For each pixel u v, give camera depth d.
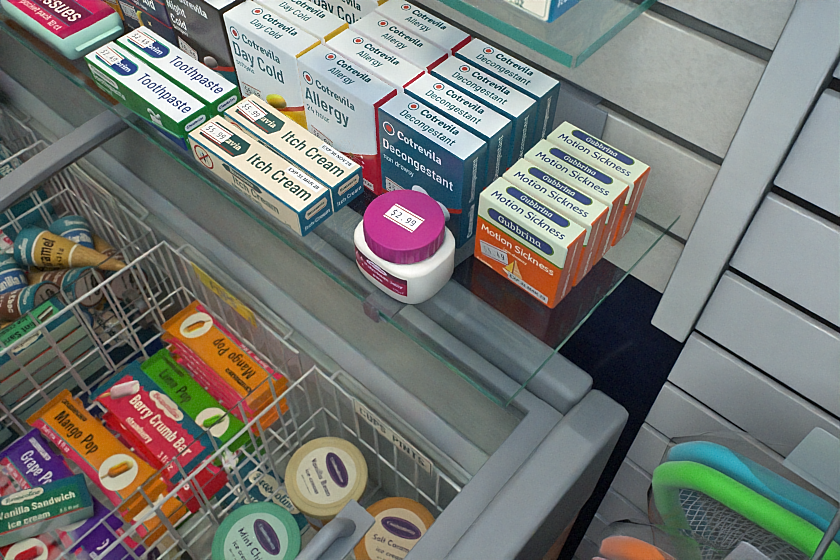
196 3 0.521
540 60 0.510
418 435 0.841
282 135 0.513
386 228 0.431
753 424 0.589
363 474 0.912
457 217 0.459
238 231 0.858
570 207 0.427
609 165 0.447
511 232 0.435
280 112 0.527
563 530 0.742
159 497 0.956
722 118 0.442
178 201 0.941
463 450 0.783
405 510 0.886
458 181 0.435
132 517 0.922
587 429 0.611
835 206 0.427
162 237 1.090
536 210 0.426
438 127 0.438
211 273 0.986
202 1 0.514
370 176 0.502
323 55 0.478
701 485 0.508
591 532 0.914
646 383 0.684
